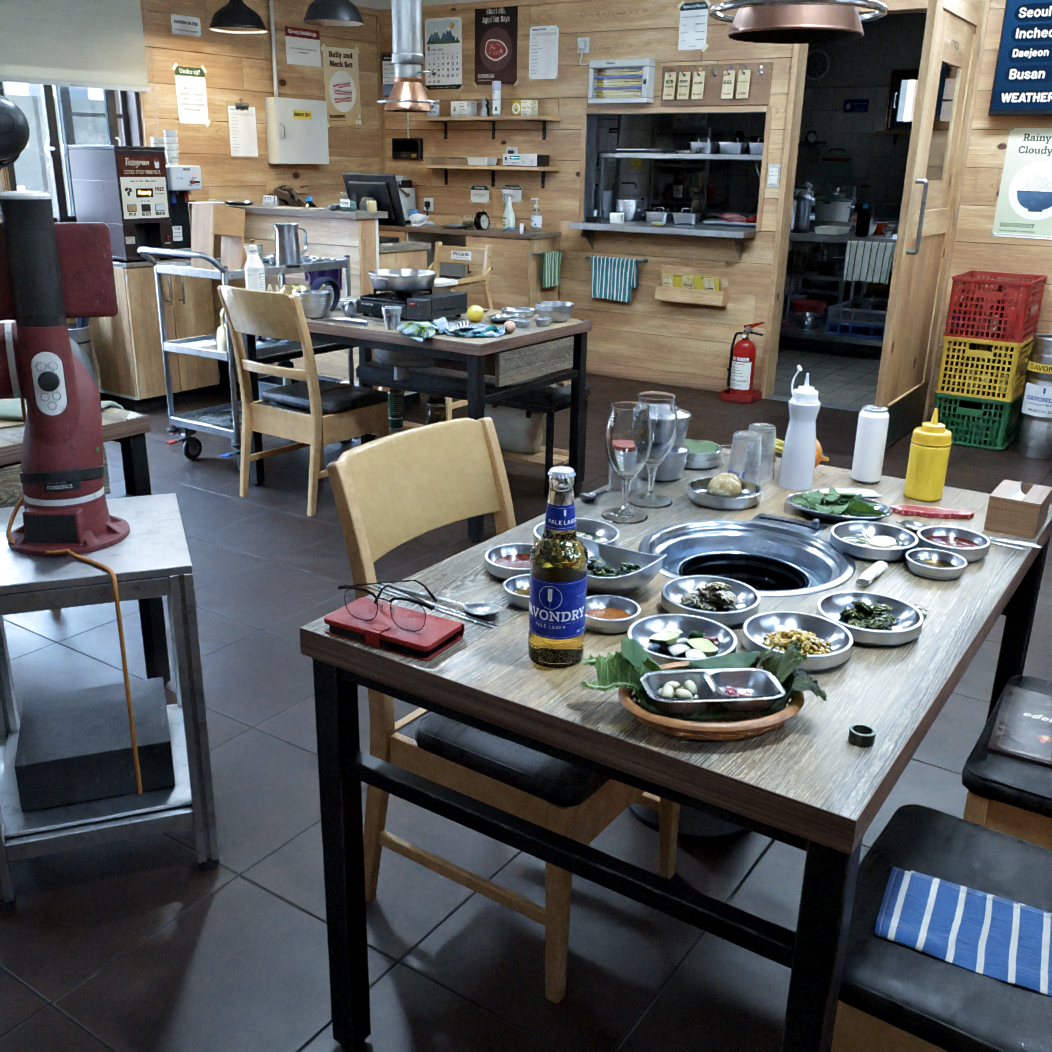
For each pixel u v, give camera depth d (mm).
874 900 1346
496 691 1228
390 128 7226
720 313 6234
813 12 1334
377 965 1800
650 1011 1713
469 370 3592
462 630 1365
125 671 1809
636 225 6231
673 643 1322
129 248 5317
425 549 3719
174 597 1833
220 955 1816
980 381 5123
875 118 9727
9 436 2285
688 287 6233
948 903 1342
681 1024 1688
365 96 7078
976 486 4575
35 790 1940
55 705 2123
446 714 1305
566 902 1671
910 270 4854
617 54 6163
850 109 9825
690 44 5903
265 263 4759
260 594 3312
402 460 1856
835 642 1347
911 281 4911
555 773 1617
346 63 6875
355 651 1336
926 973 1226
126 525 1983
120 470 4579
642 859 2086
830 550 1701
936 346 5586
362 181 5502
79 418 1862
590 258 6529
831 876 1045
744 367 6057
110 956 1809
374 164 7280
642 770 1126
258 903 1944
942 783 2363
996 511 1788
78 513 1866
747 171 10530
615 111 6252
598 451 5018
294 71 6535
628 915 1931
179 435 5166
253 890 1978
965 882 1390
